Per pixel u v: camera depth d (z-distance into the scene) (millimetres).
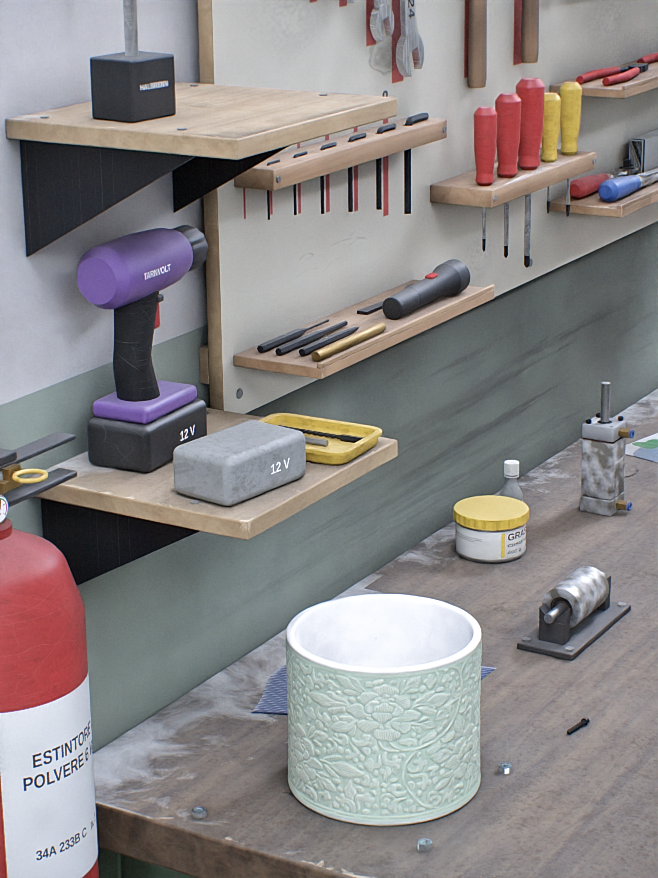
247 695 2172
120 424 1892
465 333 2649
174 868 1910
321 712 1878
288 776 1966
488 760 2018
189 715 2126
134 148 1719
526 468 2885
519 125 2454
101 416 1904
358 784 1880
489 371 2730
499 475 2808
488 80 2531
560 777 1981
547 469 2893
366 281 2335
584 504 2715
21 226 1827
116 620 2050
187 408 1942
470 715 1906
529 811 1915
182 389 1939
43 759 1703
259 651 2284
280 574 2324
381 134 2242
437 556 2565
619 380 3145
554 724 2095
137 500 1824
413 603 2008
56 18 1826
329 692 1864
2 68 1772
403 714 1855
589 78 2703
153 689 2128
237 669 2237
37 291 1861
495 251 2621
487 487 2780
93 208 1782
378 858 1833
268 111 1808
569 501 2760
